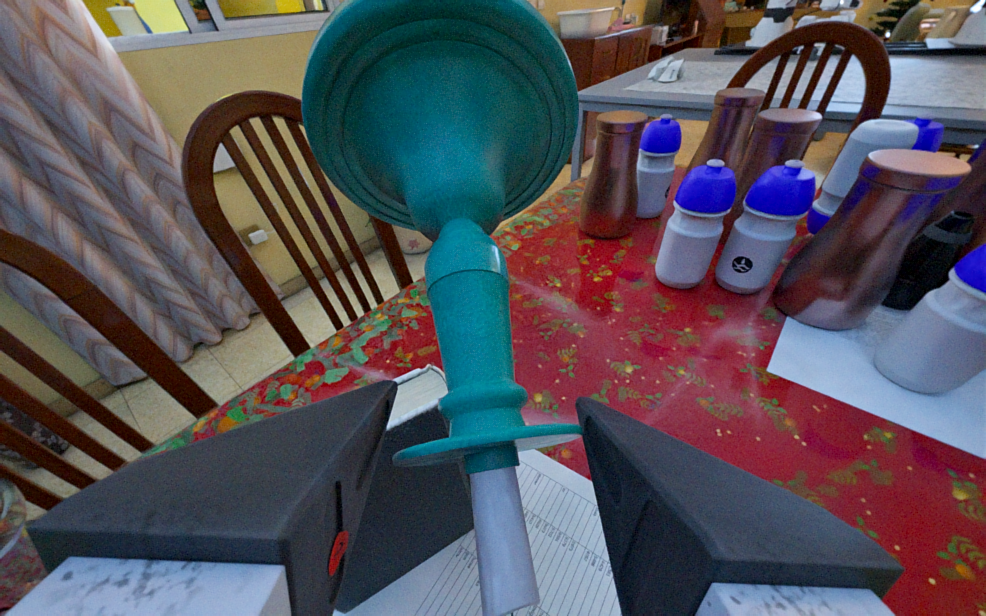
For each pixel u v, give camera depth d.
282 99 0.606
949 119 0.823
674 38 3.623
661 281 0.565
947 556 0.284
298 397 0.451
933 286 0.453
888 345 0.399
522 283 0.598
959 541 0.291
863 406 0.386
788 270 0.485
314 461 0.054
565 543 0.309
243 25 1.389
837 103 0.978
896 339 0.390
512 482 0.086
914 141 0.495
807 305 0.465
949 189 0.355
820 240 0.443
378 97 0.111
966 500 0.313
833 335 0.464
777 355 0.446
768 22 1.650
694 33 3.985
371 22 0.095
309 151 0.659
